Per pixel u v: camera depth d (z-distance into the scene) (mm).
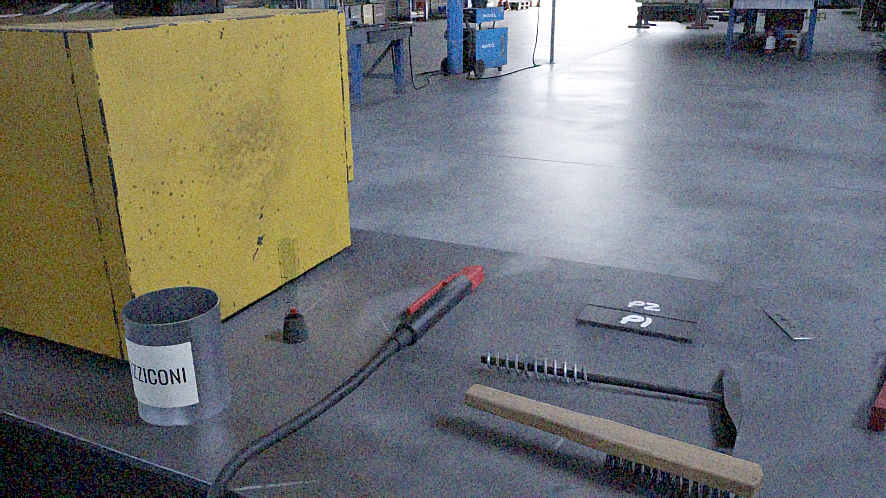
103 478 937
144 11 1025
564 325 1008
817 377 872
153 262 874
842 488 685
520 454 740
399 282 1156
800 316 1025
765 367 895
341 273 1194
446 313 1025
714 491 653
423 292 1119
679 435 766
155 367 768
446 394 847
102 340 903
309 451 749
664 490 686
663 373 885
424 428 784
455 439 765
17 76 820
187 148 898
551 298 1092
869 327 991
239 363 921
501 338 975
